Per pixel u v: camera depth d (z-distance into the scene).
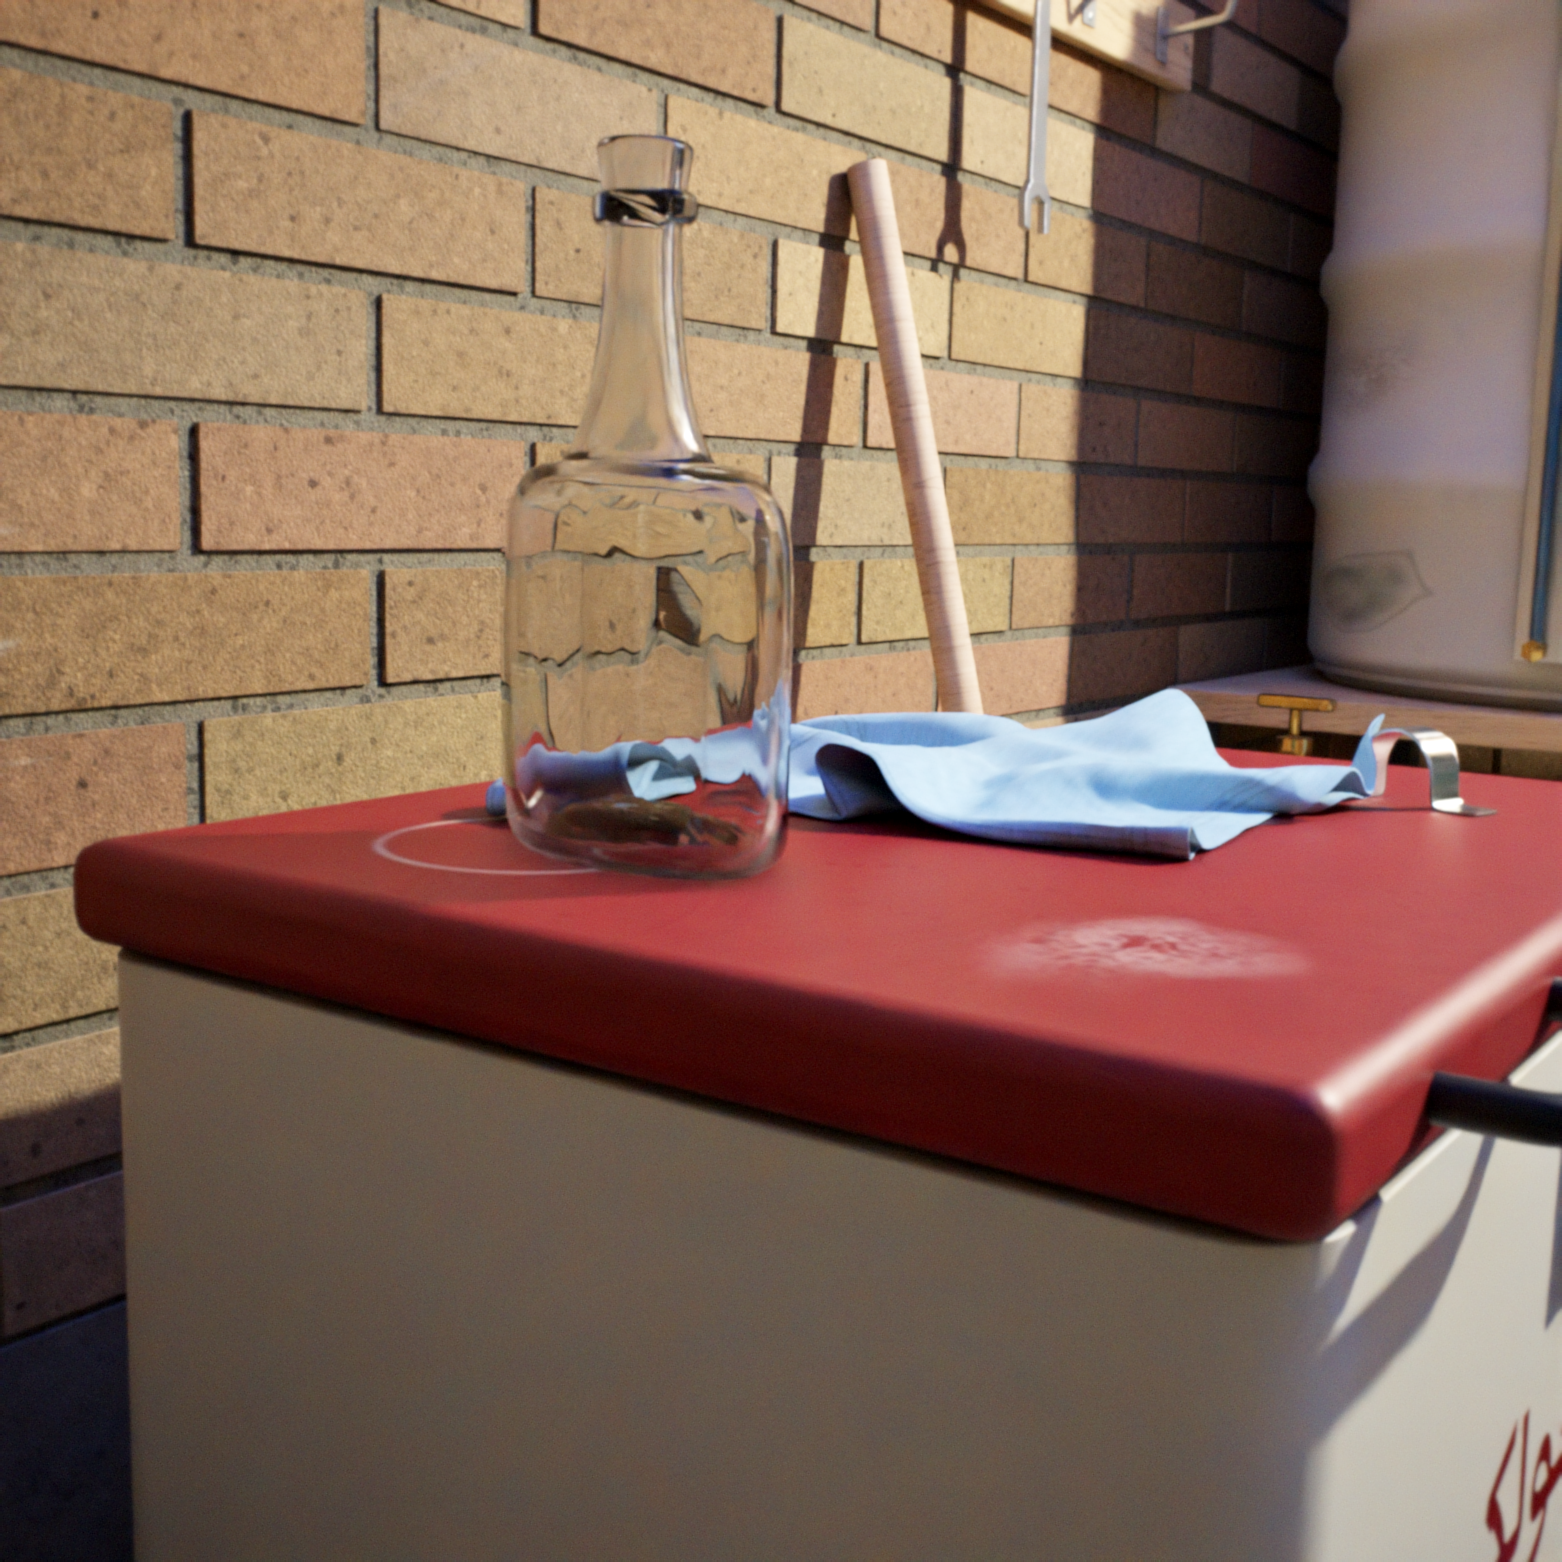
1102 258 1.601
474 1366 0.573
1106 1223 0.441
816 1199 0.490
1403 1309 0.479
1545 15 1.552
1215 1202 0.420
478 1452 0.576
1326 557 1.844
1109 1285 0.442
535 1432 0.561
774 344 1.236
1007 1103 0.448
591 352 1.086
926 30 1.340
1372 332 1.741
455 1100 0.565
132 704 0.861
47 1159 0.846
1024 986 0.489
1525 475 1.594
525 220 1.036
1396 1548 0.499
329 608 0.946
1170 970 0.510
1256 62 1.824
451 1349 0.578
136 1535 0.694
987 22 1.407
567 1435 0.553
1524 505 1.603
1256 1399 0.430
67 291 0.809
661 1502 0.534
